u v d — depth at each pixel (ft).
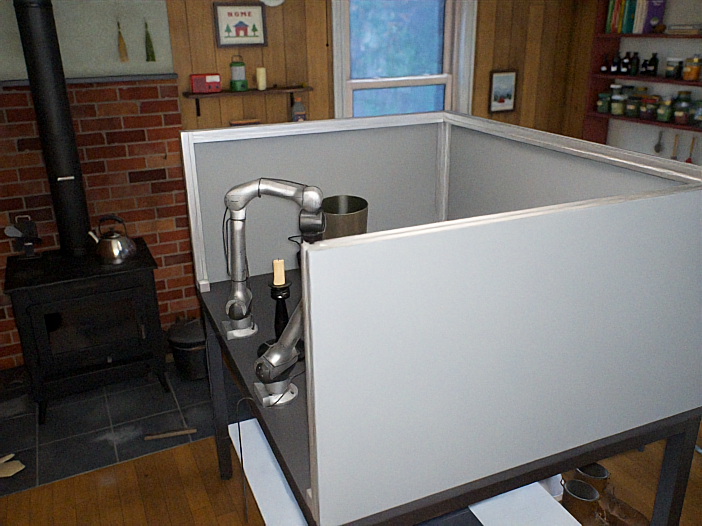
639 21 12.669
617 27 13.293
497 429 4.441
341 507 4.090
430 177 8.786
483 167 7.954
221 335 6.659
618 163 5.769
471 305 3.974
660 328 4.792
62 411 10.447
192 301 12.932
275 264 5.899
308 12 12.236
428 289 3.797
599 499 7.888
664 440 9.536
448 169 8.706
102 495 8.605
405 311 3.782
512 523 6.986
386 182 8.533
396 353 3.859
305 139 7.874
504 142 7.481
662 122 12.507
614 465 9.019
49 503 8.487
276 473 7.800
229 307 6.442
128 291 9.874
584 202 4.217
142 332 10.061
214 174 7.561
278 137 7.728
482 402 4.294
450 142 8.578
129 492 8.648
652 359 4.876
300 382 5.766
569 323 4.381
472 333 4.054
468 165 8.259
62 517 8.244
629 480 8.730
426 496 4.402
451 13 13.931
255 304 7.366
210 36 11.599
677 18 12.585
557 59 15.187
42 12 9.137
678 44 12.652
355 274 3.556
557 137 6.477
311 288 3.472
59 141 9.738
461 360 4.092
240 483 8.770
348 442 3.937
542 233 4.013
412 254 3.667
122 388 11.062
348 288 3.568
